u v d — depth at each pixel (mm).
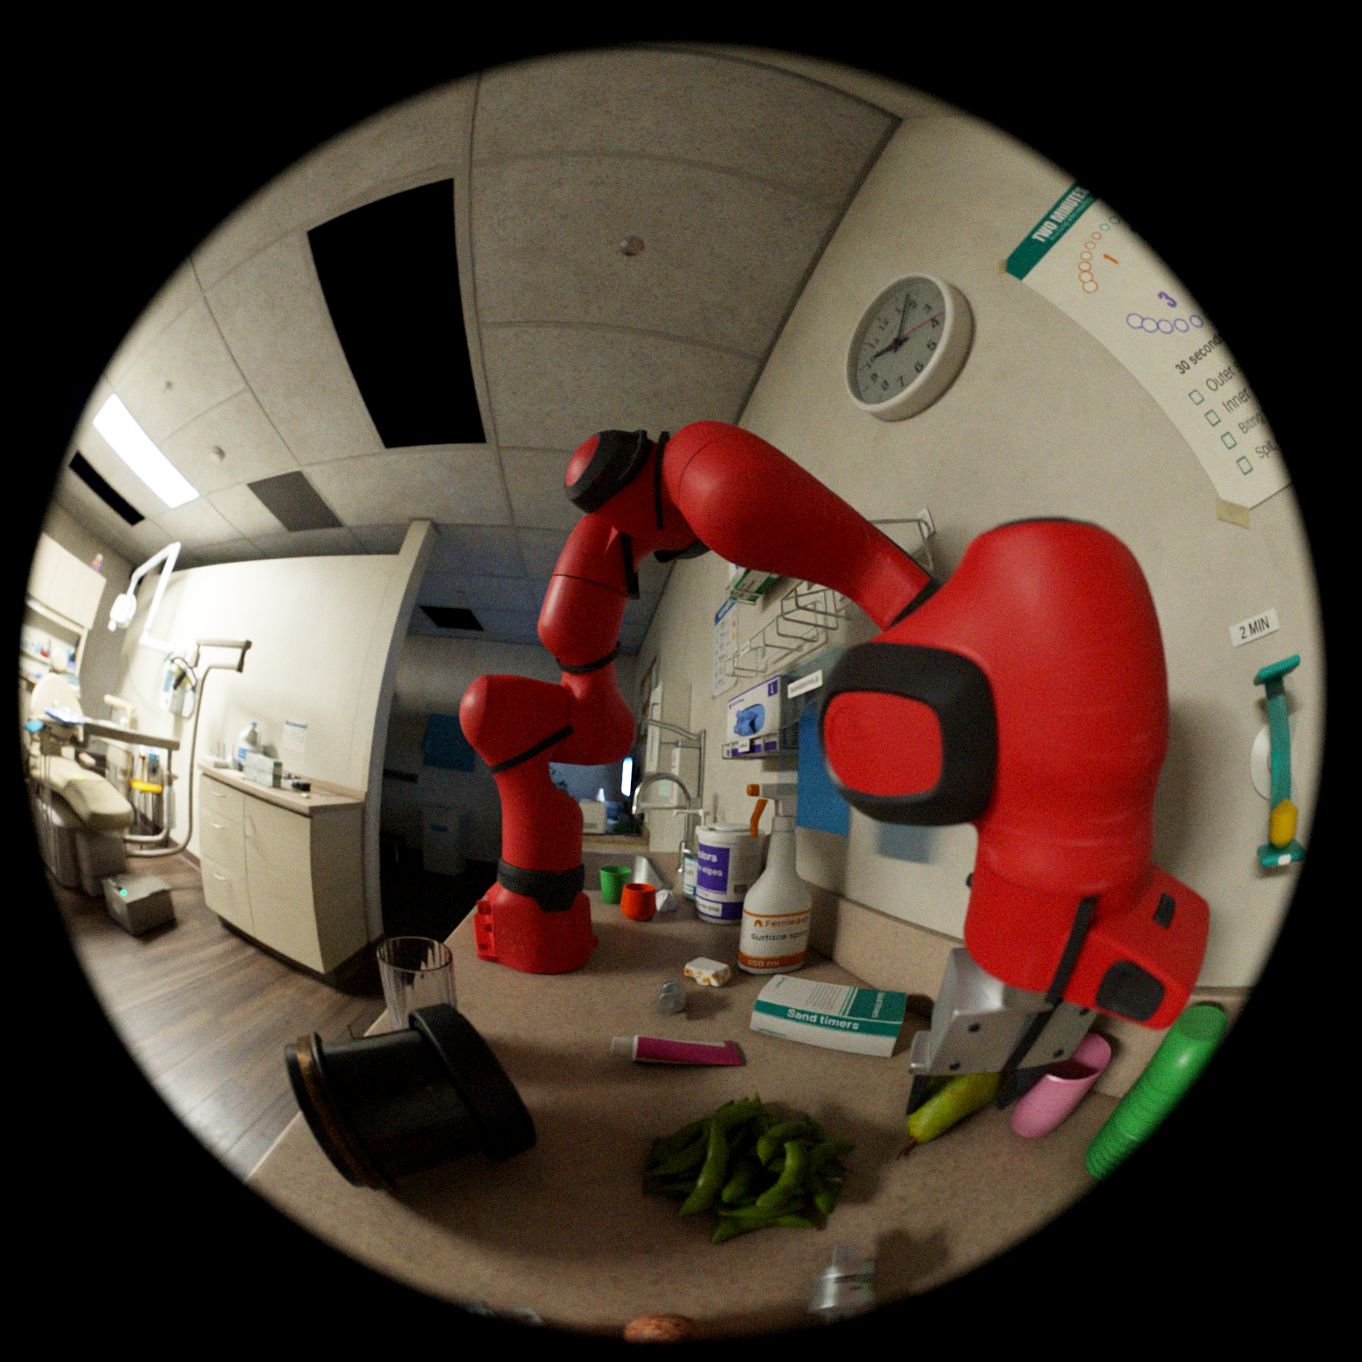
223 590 1245
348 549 1856
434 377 854
